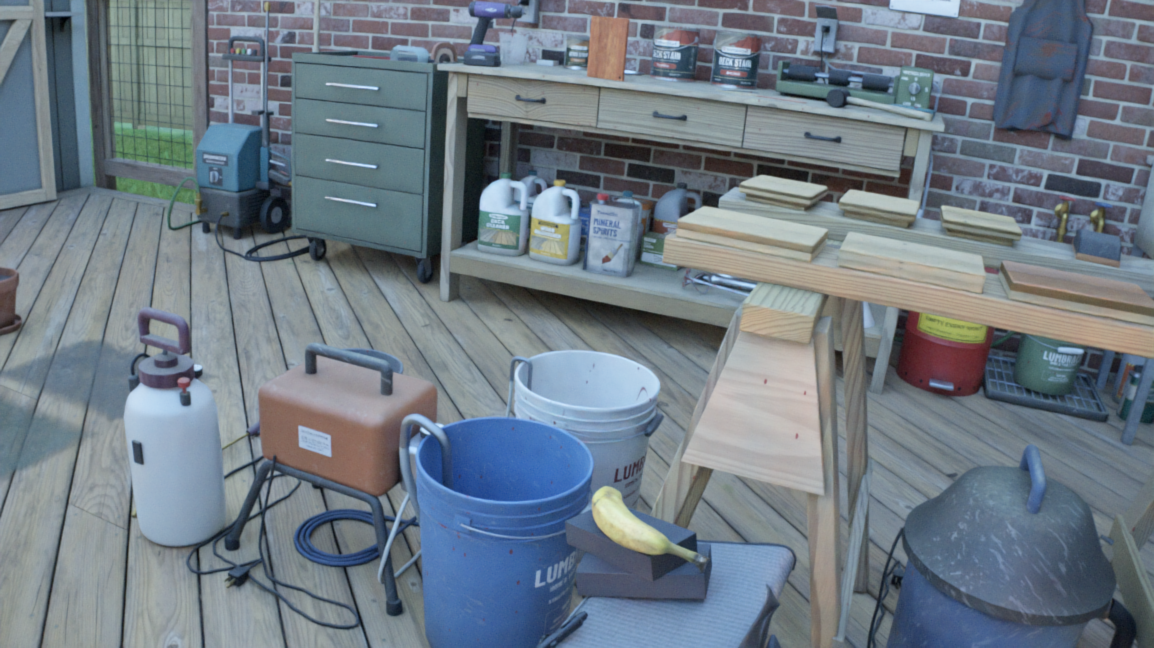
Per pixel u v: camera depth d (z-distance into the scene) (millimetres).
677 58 3066
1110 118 2787
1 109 4054
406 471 1543
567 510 1382
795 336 1053
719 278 3066
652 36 3352
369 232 3439
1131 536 1483
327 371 1718
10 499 1798
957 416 2645
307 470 1642
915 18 2956
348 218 3461
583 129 2932
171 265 3501
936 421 2598
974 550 1260
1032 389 2811
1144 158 2775
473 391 2576
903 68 2690
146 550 1692
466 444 1585
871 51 3051
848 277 1109
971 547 1265
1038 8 2754
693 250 1184
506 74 2930
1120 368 2821
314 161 3449
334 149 3395
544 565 1393
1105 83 2761
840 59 3103
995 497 1286
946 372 2778
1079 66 2753
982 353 2767
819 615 1196
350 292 3345
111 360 2558
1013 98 2874
